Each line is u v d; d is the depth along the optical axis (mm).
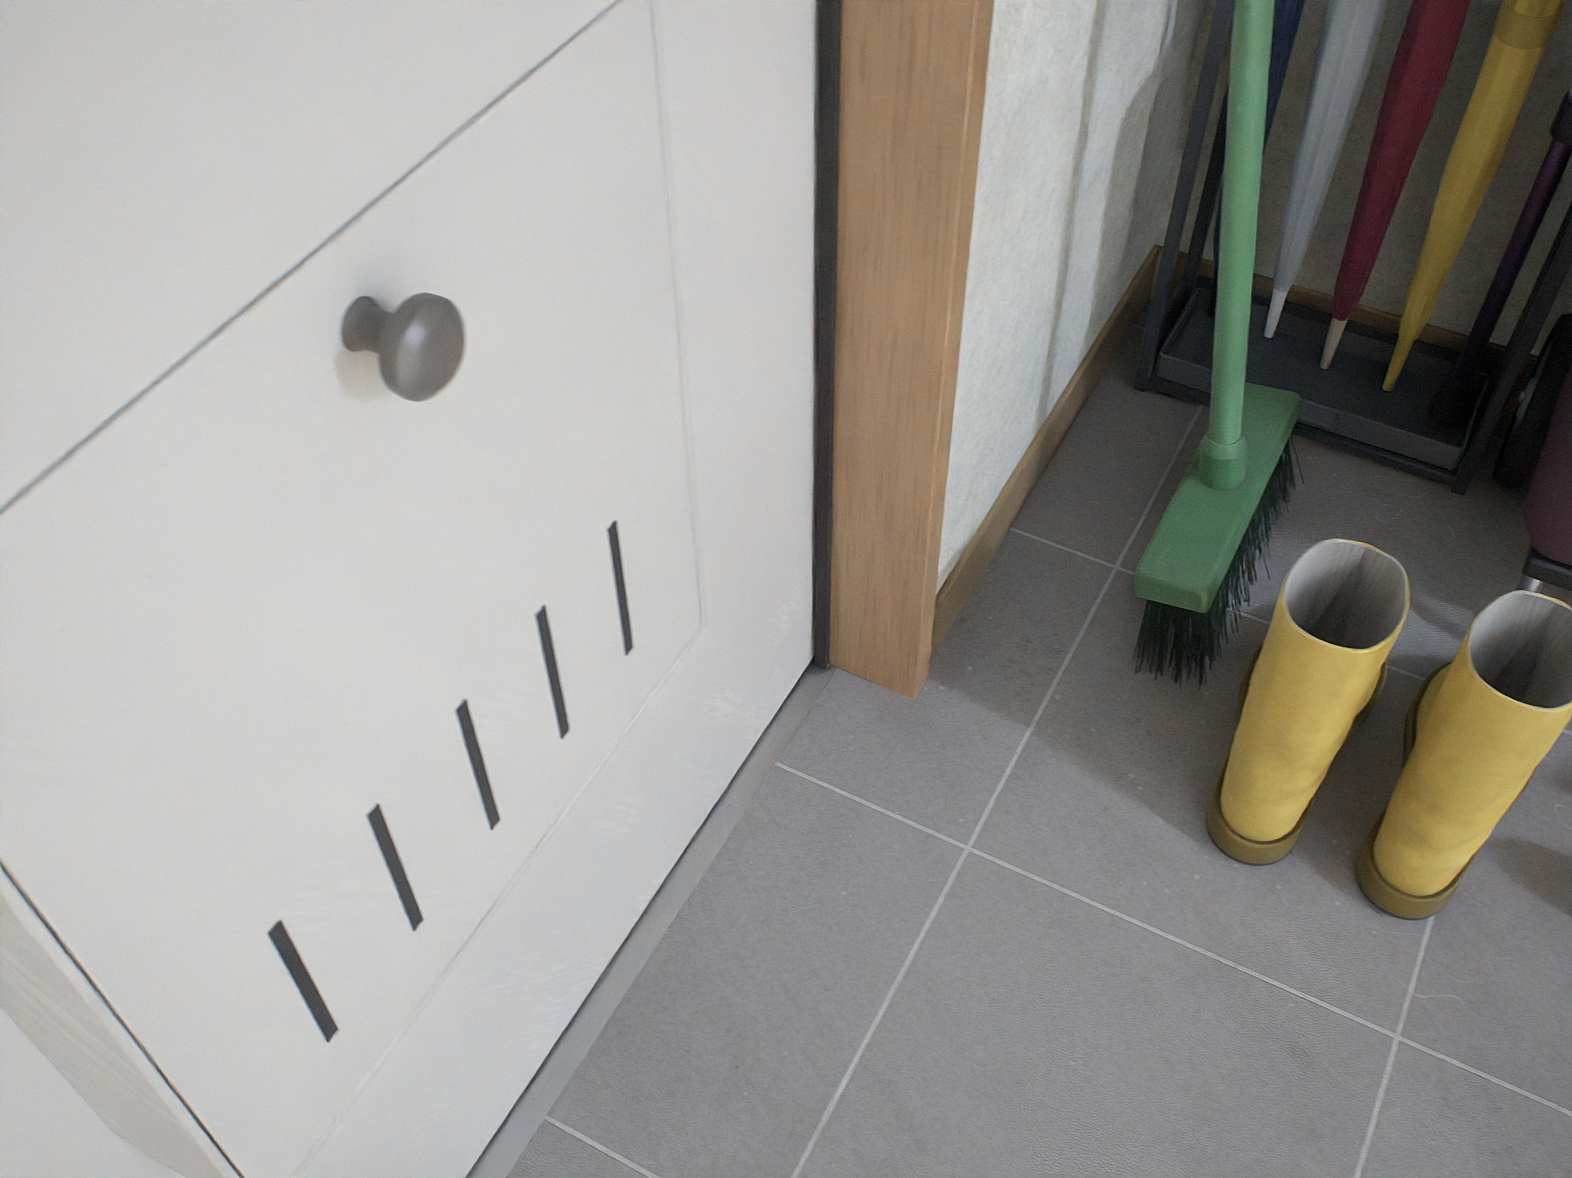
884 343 913
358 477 440
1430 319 1344
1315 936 1020
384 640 483
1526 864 1055
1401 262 1320
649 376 583
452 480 485
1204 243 1379
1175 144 1347
